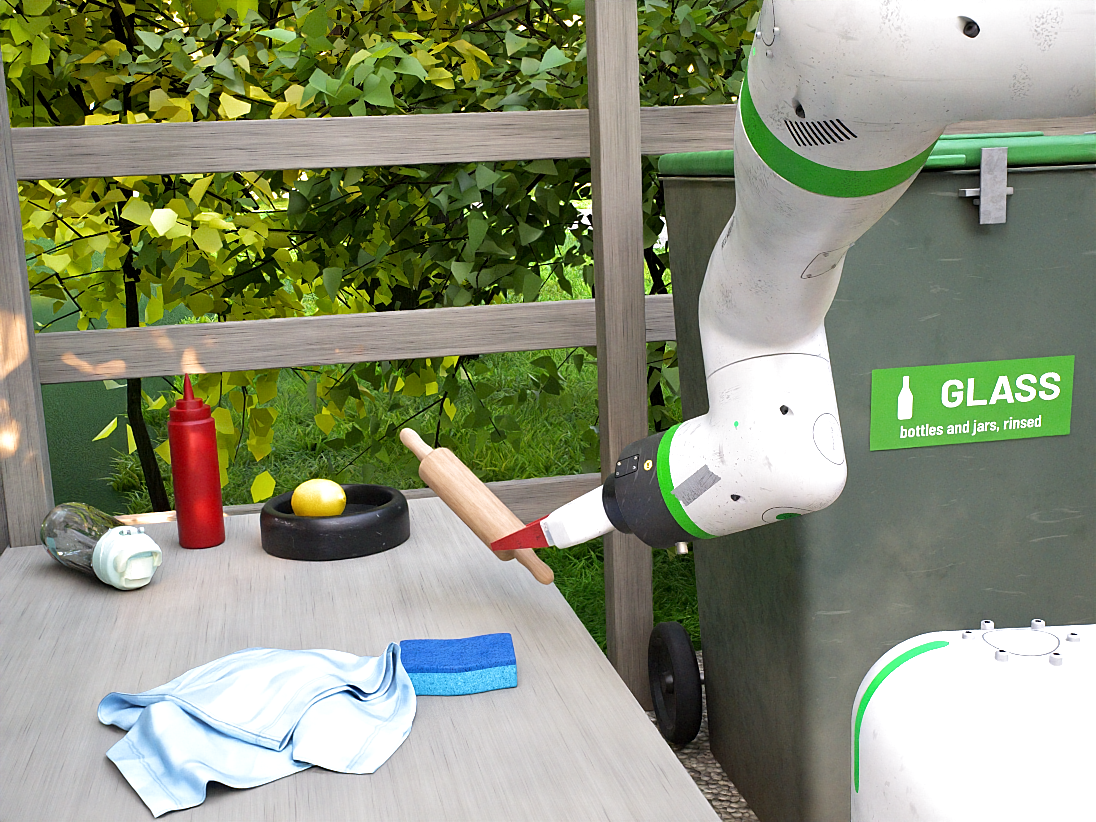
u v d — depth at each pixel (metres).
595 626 2.631
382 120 2.304
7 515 1.588
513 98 2.581
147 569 1.399
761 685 1.801
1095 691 0.504
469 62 2.819
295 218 2.866
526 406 4.961
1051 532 1.640
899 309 1.532
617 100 2.086
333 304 3.923
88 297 3.562
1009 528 1.627
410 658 1.106
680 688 2.058
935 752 0.501
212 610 1.333
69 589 1.422
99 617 1.326
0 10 2.852
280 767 0.968
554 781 0.933
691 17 2.611
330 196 2.900
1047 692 0.505
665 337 2.486
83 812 0.915
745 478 1.037
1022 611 1.659
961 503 1.607
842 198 0.781
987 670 0.515
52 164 2.203
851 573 1.600
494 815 0.887
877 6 0.643
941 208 1.513
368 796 0.922
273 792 0.934
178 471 1.539
